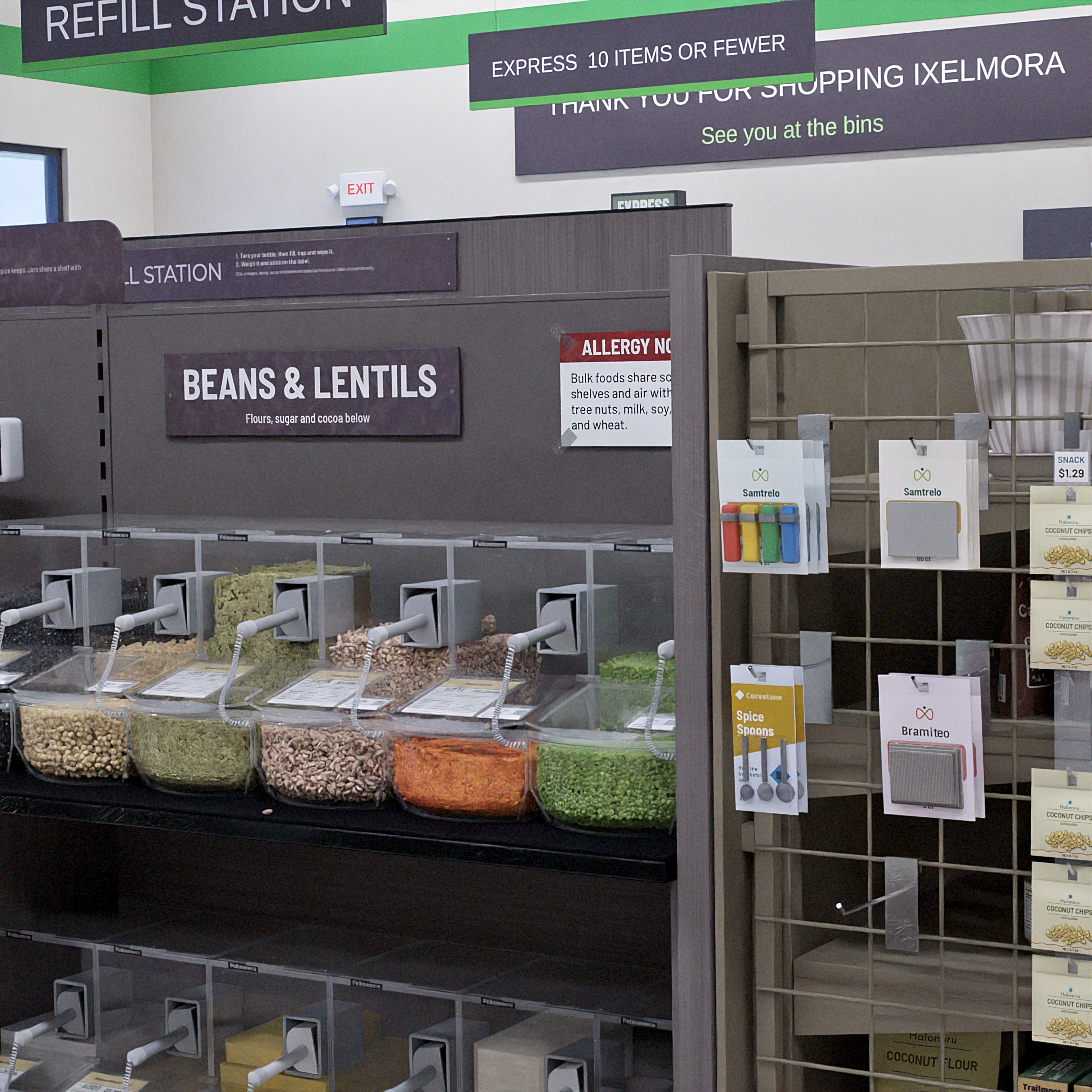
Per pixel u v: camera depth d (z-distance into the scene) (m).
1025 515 2.492
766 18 10.813
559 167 14.290
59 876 3.596
